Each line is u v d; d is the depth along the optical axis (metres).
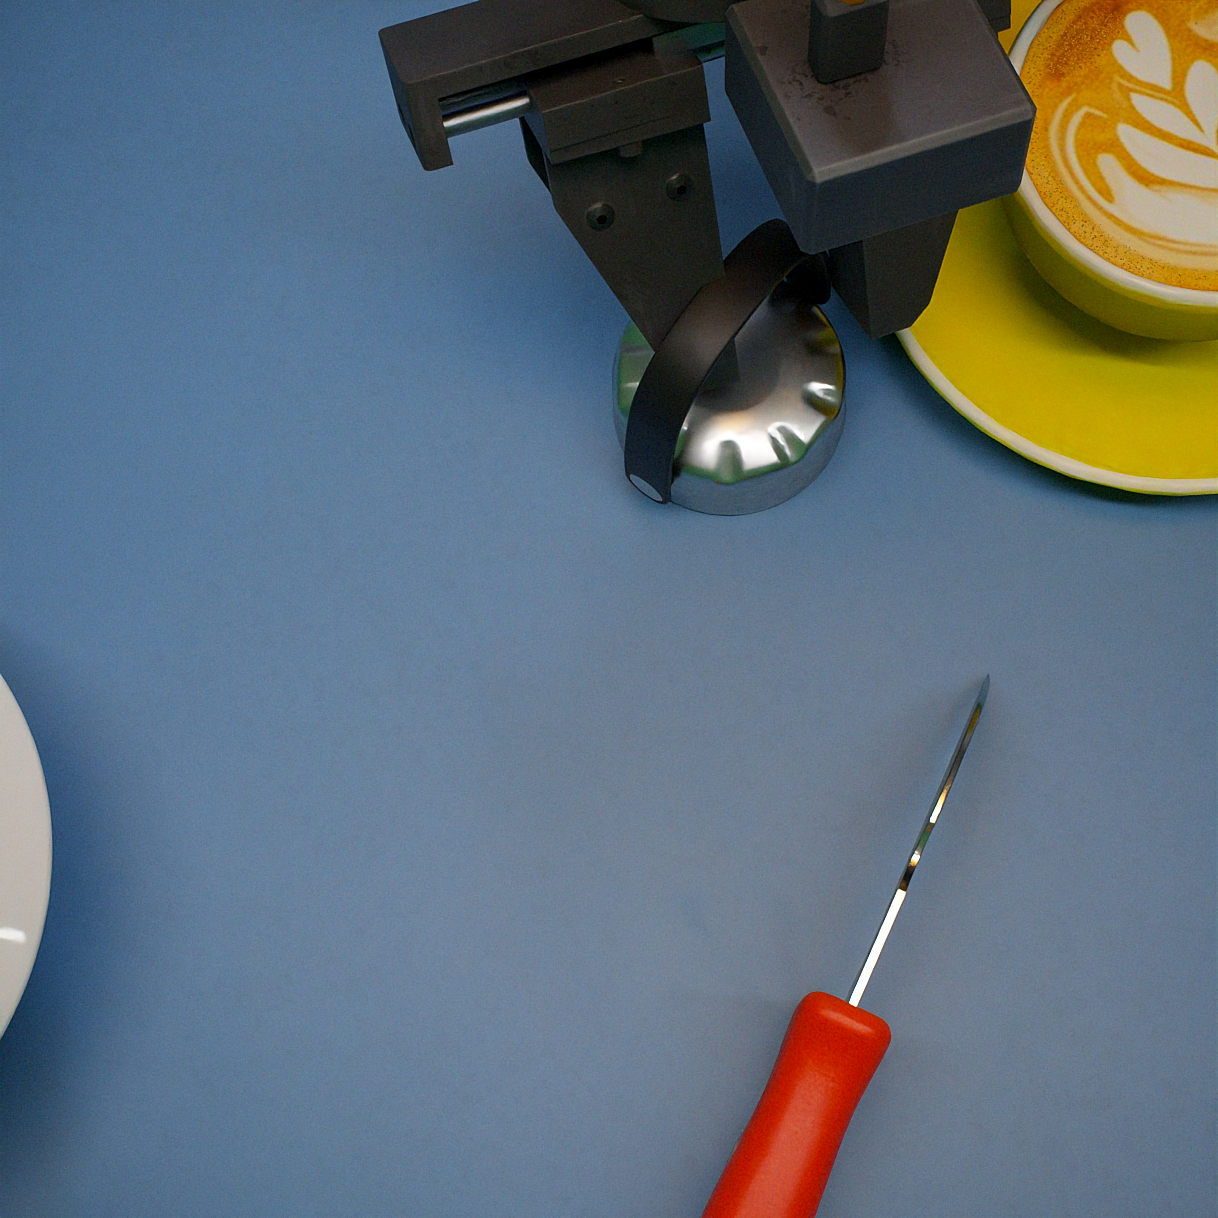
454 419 0.513
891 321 0.467
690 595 0.497
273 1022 0.476
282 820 0.489
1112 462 0.479
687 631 0.495
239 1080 0.473
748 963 0.473
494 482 0.508
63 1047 0.478
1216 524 0.494
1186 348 0.496
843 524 0.500
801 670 0.491
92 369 0.522
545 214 0.526
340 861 0.485
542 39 0.399
